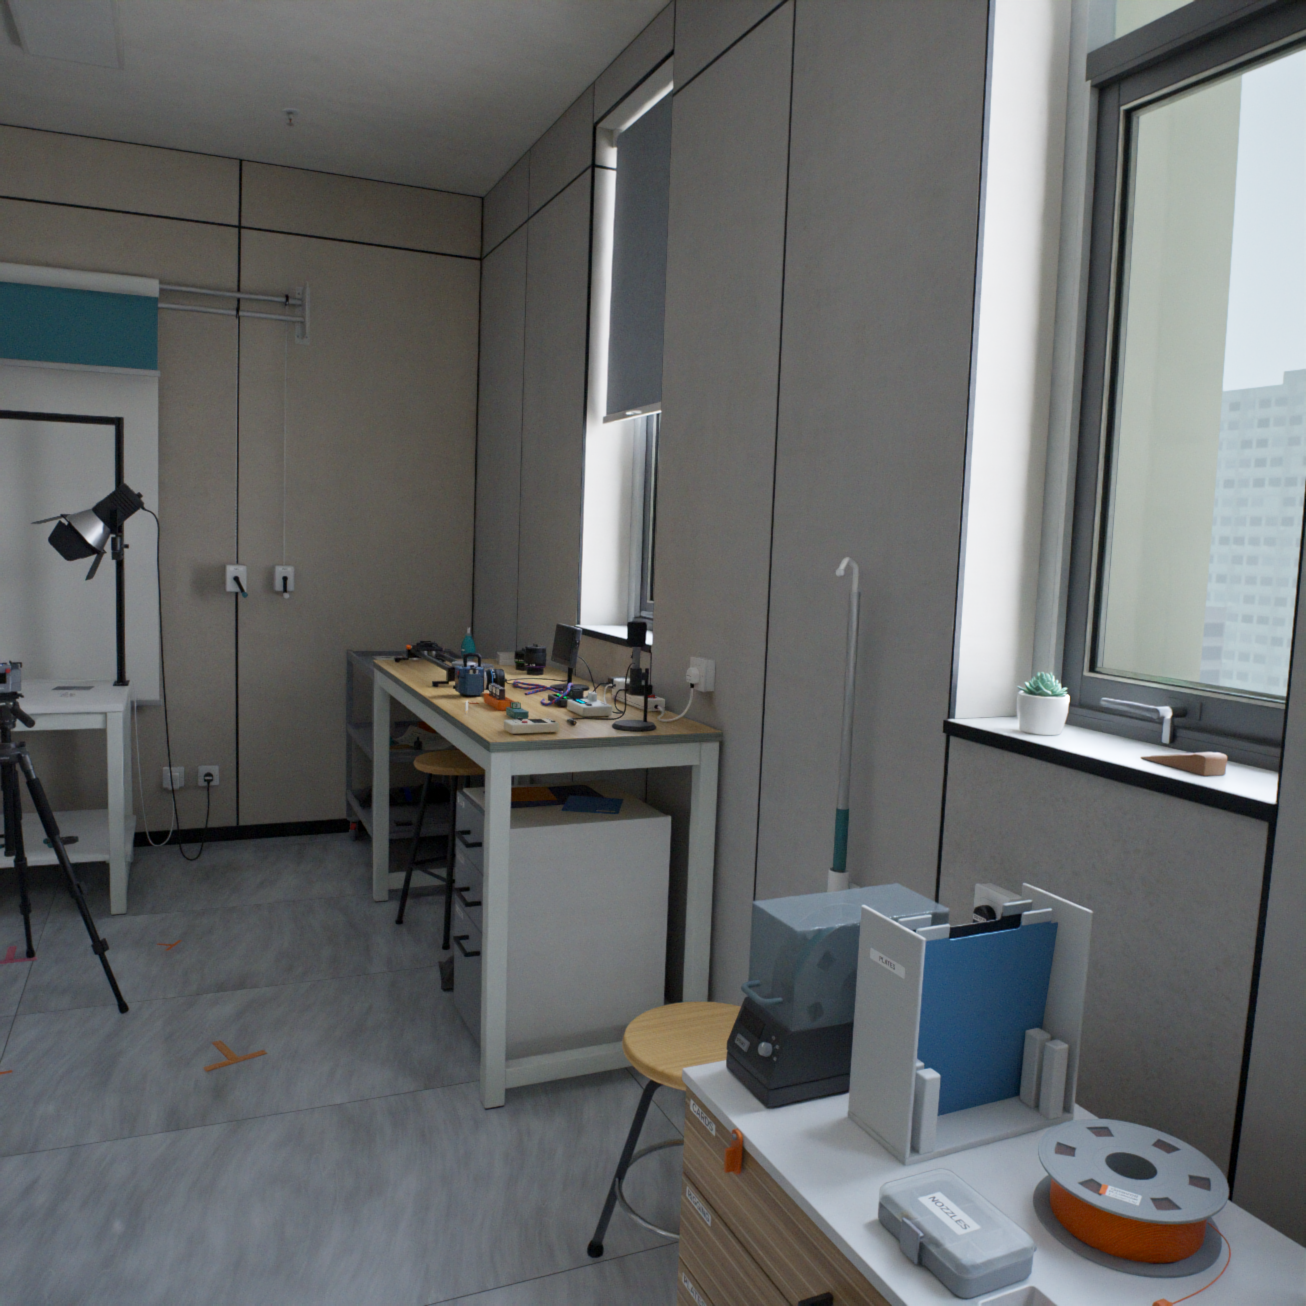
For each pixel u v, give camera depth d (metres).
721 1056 1.862
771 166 2.447
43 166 4.040
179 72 3.494
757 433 2.519
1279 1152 1.311
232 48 3.309
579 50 3.272
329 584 4.665
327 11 3.057
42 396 4.062
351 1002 3.062
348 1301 1.847
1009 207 1.838
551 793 2.927
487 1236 2.046
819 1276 1.172
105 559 4.215
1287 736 1.307
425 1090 2.589
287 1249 1.977
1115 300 1.829
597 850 2.674
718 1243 1.396
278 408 4.500
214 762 4.543
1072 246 1.865
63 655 4.185
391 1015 2.990
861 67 2.118
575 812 2.753
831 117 2.219
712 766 2.665
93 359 4.044
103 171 4.128
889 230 2.043
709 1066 1.494
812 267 2.294
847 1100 1.412
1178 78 1.682
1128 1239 1.085
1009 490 1.902
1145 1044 1.505
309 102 3.733
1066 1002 1.380
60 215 4.084
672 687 2.962
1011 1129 1.331
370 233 4.576
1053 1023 1.400
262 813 4.648
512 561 4.362
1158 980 1.485
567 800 2.854
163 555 4.374
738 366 2.602
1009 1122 1.348
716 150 2.697
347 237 4.539
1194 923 1.432
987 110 1.798
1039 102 1.842
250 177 4.354
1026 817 1.724
